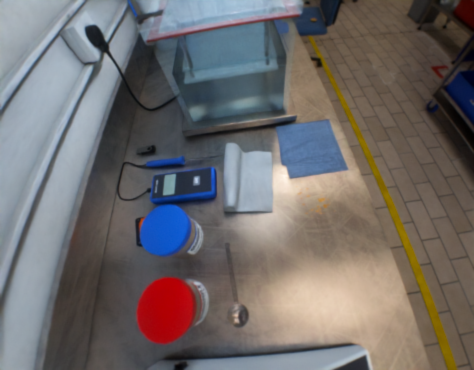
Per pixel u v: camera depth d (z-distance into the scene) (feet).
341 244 1.203
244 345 1.018
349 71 6.262
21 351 0.775
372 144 4.903
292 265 1.180
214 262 1.236
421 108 5.274
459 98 4.303
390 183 4.381
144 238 1.011
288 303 1.090
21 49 0.949
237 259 1.230
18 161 0.877
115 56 1.803
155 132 1.814
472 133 4.215
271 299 1.109
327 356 0.852
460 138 4.706
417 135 4.884
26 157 0.917
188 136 1.744
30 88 0.961
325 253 1.190
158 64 2.348
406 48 6.581
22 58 0.923
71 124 1.256
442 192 4.141
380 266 1.120
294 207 1.346
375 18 7.686
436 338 3.004
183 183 1.416
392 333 0.964
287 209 1.345
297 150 1.537
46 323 0.891
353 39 7.091
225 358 0.966
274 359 0.895
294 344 0.997
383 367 0.902
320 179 1.420
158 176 1.467
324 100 1.773
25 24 0.970
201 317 0.979
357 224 1.247
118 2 1.840
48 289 0.964
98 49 1.346
